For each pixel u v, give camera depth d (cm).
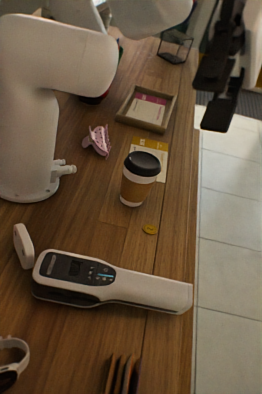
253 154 275.8
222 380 147.9
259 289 184.9
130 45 136.2
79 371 49.9
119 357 52.3
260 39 40.2
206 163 255.0
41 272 53.1
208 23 332.0
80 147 85.7
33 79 54.2
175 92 115.9
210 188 235.8
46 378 48.4
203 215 216.0
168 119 98.8
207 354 154.5
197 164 125.0
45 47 51.1
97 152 85.6
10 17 51.8
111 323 55.8
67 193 73.9
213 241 202.5
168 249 68.7
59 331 53.3
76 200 73.0
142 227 71.4
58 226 67.3
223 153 268.5
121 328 55.5
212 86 37.3
